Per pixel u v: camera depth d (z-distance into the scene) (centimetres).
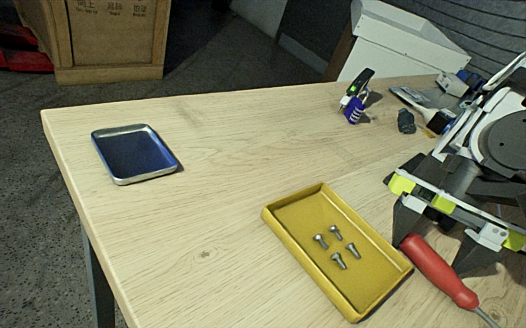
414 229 45.9
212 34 340.6
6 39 203.8
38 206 126.0
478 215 54.1
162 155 41.5
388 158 60.0
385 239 39.4
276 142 52.7
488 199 33.4
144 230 32.5
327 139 58.6
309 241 37.7
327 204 43.9
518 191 28.4
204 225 35.3
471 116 46.6
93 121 43.0
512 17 217.6
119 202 34.2
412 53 140.7
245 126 53.6
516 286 43.1
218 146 47.1
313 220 40.6
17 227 117.3
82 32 180.6
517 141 28.5
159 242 32.0
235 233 35.7
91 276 63.0
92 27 182.1
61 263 111.8
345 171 52.2
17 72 188.9
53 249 114.7
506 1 218.5
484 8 225.4
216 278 30.9
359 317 30.2
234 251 33.8
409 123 69.6
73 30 177.2
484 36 227.6
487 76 230.8
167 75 241.0
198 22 357.9
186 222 34.9
